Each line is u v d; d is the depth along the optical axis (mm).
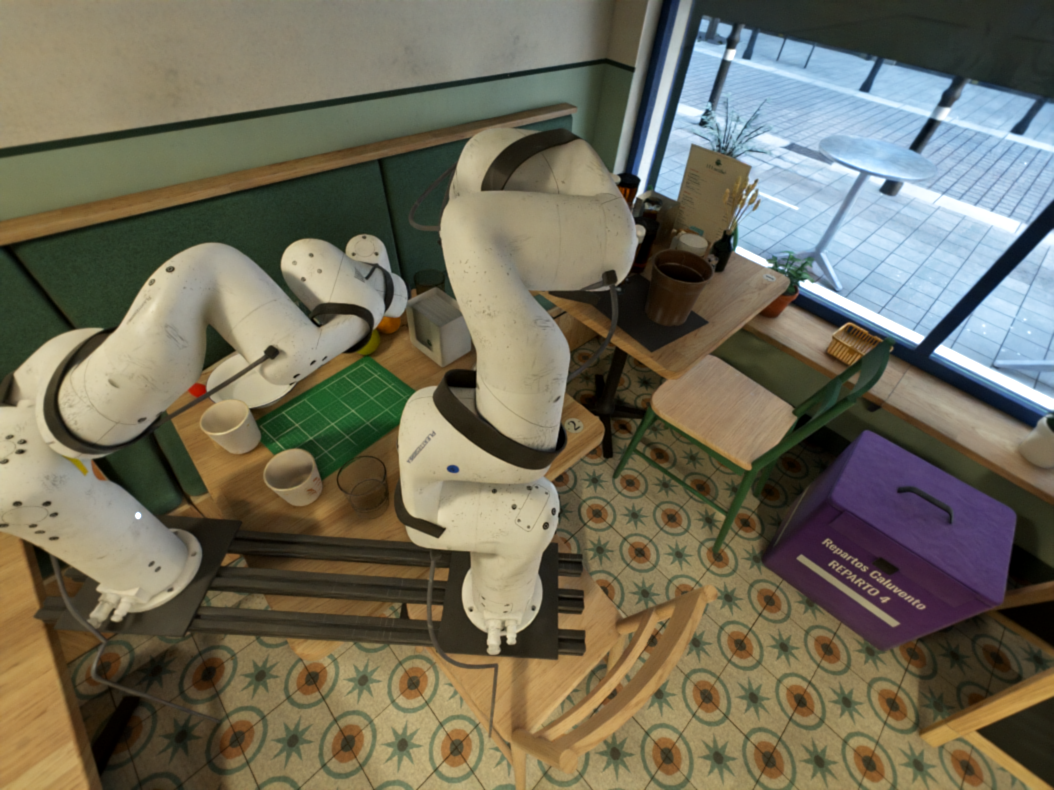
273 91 1186
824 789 1220
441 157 1561
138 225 1101
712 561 1624
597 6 1724
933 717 1354
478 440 422
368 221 1498
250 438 881
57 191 1019
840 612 1494
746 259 1581
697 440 1453
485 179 442
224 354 1398
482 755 1208
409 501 462
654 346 1223
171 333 464
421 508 472
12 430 497
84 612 662
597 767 1211
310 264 587
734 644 1444
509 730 876
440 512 484
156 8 964
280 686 1273
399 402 1019
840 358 1681
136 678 1258
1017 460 1421
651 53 1851
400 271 1716
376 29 1266
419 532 486
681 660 1401
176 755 1158
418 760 1190
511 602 629
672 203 1575
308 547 758
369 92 1347
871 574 1337
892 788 1233
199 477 1162
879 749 1290
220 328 513
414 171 1519
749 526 1730
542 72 1724
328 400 1006
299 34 1155
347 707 1253
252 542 756
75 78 943
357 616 694
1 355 1052
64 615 658
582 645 693
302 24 1148
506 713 893
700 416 1463
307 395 1011
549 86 1784
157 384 474
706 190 1496
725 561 1627
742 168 1374
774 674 1396
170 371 474
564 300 1333
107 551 581
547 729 728
